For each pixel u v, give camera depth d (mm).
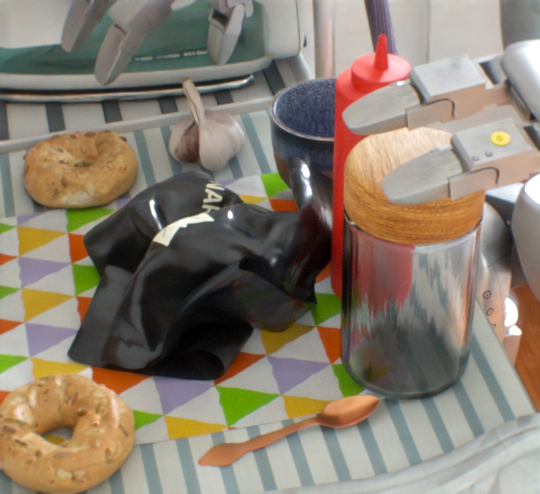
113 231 954
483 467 804
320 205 923
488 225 1260
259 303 875
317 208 915
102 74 1016
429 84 759
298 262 913
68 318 939
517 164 726
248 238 901
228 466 825
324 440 838
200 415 859
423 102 760
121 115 1175
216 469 823
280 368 890
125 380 888
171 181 966
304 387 875
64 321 937
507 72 763
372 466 818
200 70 1172
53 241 1010
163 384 883
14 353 913
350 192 792
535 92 744
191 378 883
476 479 799
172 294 913
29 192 1046
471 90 759
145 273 901
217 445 837
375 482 802
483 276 1257
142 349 889
